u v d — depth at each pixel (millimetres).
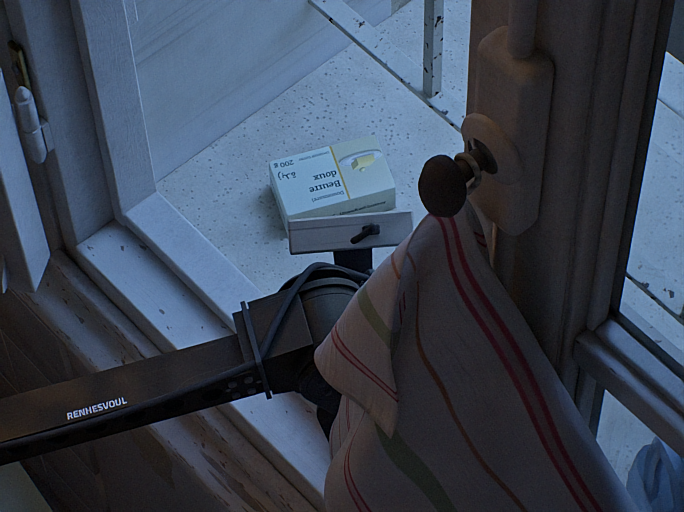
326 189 1749
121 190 1695
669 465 1381
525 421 1042
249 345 1347
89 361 1738
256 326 1353
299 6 1780
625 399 1056
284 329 1348
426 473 1090
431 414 1040
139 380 1354
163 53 1679
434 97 1716
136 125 1647
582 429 1059
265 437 1623
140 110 1636
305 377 1341
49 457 2406
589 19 830
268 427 1627
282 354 1340
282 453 1614
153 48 1664
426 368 1006
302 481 1607
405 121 1832
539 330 1046
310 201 1742
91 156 1656
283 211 1748
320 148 1774
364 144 1774
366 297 999
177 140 1783
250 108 1835
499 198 943
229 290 1679
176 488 2017
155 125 1742
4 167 1553
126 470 2149
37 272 1690
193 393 1352
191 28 1684
